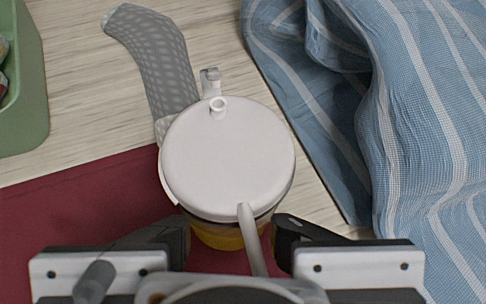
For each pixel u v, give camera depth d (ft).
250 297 0.300
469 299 0.826
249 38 1.154
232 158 0.648
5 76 1.148
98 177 1.018
